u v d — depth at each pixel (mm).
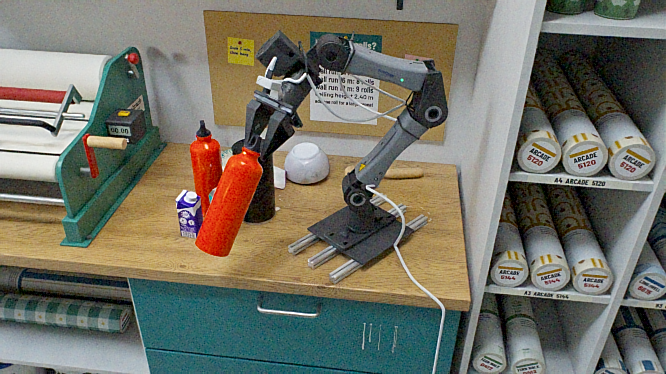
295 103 1169
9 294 1769
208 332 1447
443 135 1701
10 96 1472
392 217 1452
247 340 1445
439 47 1561
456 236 1452
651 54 1173
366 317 1352
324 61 1156
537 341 1461
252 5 1573
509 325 1519
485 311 1535
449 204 1573
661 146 1096
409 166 1742
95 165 1371
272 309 1331
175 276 1327
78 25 1666
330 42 1137
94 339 1727
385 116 1356
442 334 1352
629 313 1539
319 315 1328
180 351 1509
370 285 1292
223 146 1824
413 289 1284
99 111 1443
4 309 1732
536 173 1136
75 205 1368
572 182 1130
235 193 1143
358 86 1649
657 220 1391
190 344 1480
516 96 1038
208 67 1687
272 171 1430
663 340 1472
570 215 1401
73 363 1650
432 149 1743
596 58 1497
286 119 1140
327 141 1772
